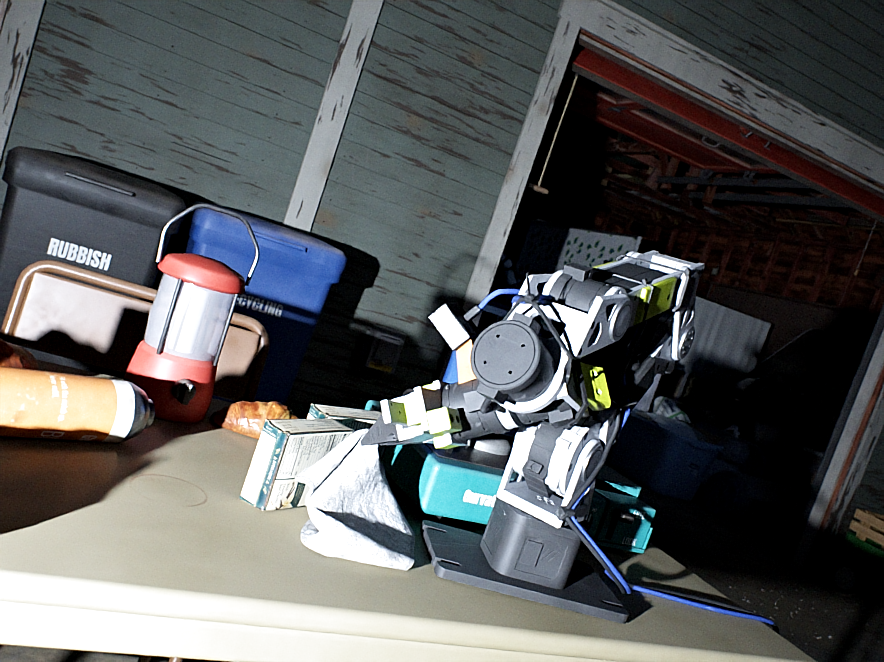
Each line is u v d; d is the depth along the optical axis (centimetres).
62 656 160.4
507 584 77.1
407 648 66.1
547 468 77.7
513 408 67.9
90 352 132.8
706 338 792.8
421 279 322.5
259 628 60.5
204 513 72.8
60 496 66.3
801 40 365.7
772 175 678.6
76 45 261.0
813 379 720.7
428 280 323.8
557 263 699.0
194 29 272.1
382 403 68.2
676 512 498.4
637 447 556.8
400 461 97.2
